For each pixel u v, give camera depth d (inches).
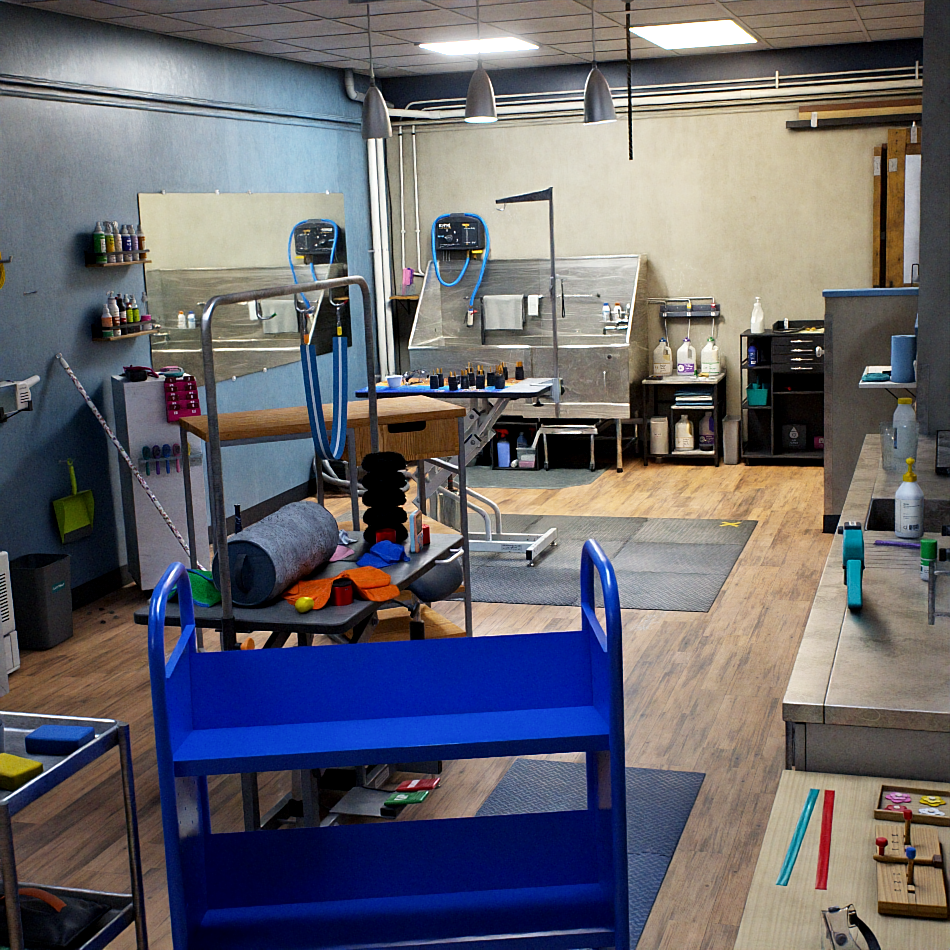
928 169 195.47
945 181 195.11
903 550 137.16
